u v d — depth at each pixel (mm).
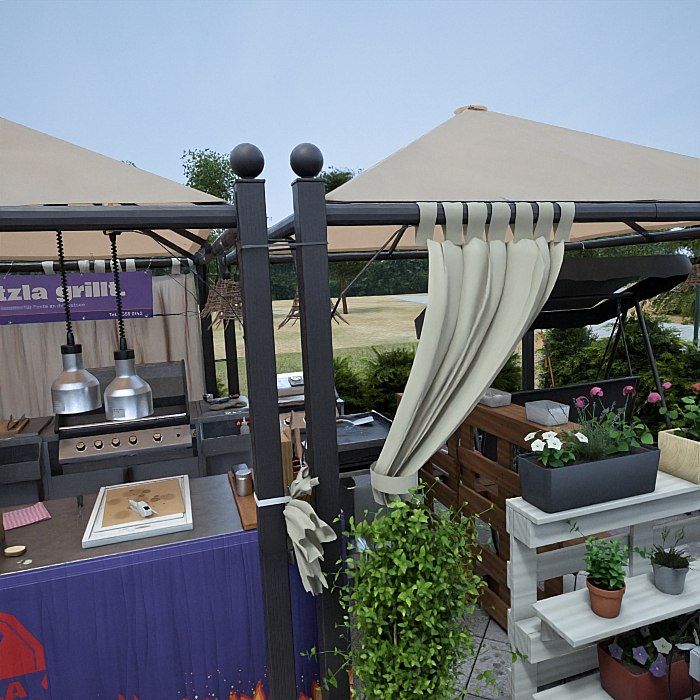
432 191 2132
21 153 2010
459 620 2928
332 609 1934
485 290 1959
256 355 1786
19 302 4191
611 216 2144
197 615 2109
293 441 4253
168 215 1684
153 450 3820
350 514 3436
